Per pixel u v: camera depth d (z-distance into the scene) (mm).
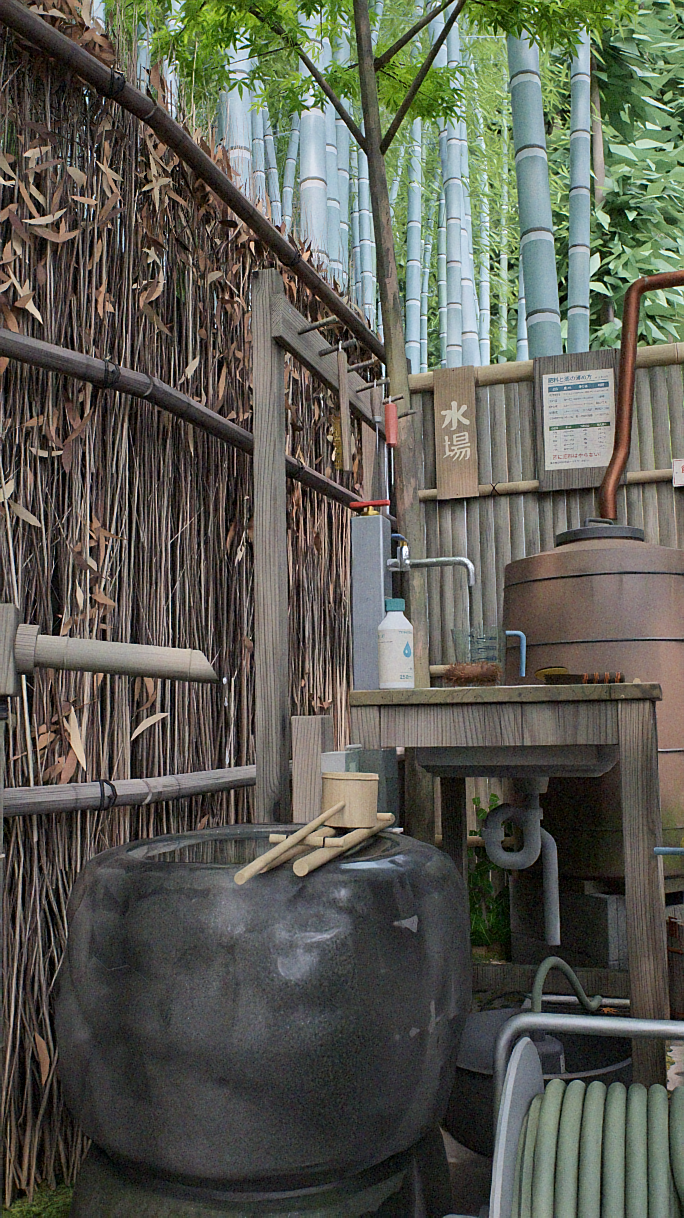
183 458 1958
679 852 1292
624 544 2439
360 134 2678
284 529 1768
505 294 14039
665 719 2324
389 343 2629
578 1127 858
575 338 4497
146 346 1852
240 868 1052
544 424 3034
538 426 3041
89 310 1739
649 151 15638
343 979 1008
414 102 3123
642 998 1490
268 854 972
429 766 1746
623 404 2869
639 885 1508
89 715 1649
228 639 2065
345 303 2698
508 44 4307
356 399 2169
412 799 2453
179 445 2005
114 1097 1042
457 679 1649
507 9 2631
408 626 1696
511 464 3094
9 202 1638
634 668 2329
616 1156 821
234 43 3432
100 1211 1051
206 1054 984
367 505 2063
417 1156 1119
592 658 2349
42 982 1529
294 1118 990
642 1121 851
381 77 3031
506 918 2940
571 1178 814
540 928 2489
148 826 1767
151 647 1240
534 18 2609
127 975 1042
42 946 1593
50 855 1570
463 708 1627
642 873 1509
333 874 1057
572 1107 876
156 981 1019
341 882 1051
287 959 1000
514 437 3100
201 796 1942
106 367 1641
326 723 1624
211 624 2022
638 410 2999
